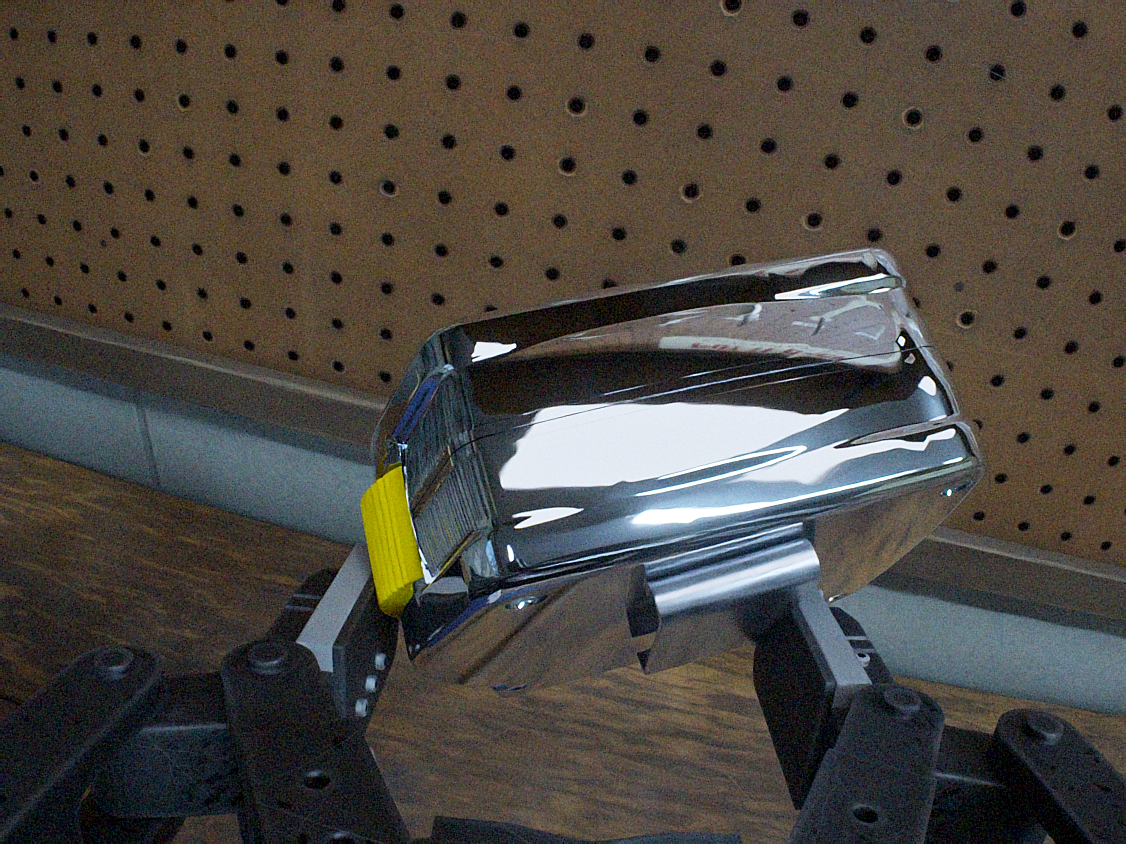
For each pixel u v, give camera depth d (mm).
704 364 107
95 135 366
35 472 516
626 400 104
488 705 440
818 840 70
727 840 79
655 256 353
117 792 91
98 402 496
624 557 99
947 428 109
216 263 397
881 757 91
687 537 100
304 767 75
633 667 473
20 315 435
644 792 411
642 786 414
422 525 114
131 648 98
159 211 385
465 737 422
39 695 85
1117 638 450
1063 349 338
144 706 90
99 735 81
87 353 437
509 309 111
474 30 310
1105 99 274
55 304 434
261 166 361
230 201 375
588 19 300
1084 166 291
